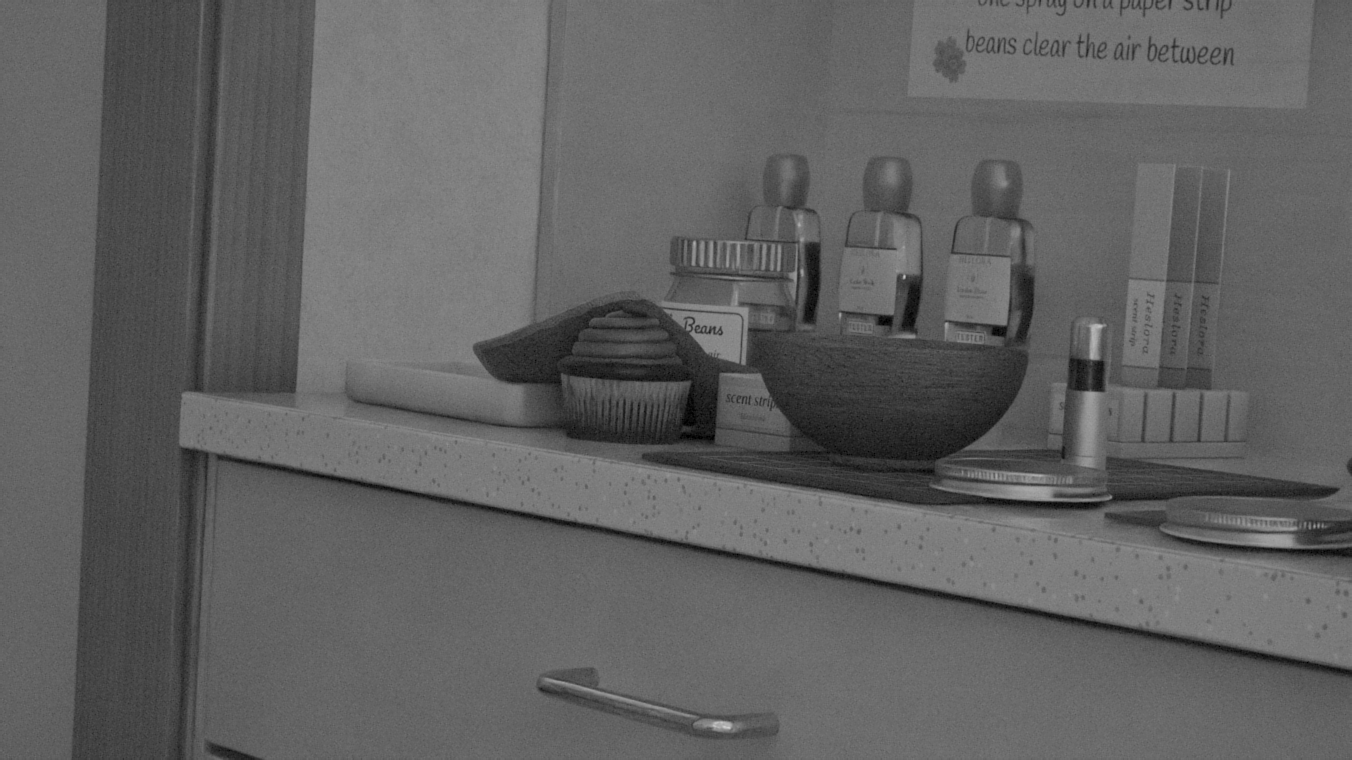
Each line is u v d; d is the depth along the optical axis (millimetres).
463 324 1656
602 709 1224
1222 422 1494
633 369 1341
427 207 1633
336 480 1449
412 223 1627
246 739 1508
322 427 1429
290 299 1566
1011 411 1681
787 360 1228
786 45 1776
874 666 1149
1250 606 987
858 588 1157
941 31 1726
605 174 1692
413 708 1393
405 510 1399
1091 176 1635
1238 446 1504
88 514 1615
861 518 1134
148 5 1569
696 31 1728
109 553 1597
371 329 1615
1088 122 1637
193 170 1532
